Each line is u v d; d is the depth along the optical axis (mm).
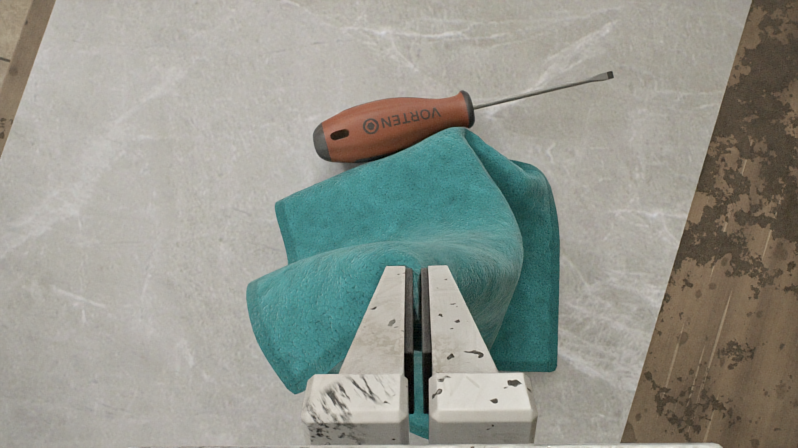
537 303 284
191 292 279
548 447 99
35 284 276
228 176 281
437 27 288
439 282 148
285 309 176
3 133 278
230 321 279
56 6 280
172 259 279
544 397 285
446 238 227
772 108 296
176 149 281
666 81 293
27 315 275
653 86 292
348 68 286
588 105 290
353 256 168
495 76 289
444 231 241
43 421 274
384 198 258
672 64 293
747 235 293
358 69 286
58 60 279
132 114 280
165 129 281
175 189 280
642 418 288
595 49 291
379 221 257
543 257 284
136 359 277
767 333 292
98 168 279
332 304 167
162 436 276
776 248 294
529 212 277
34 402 274
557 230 285
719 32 295
